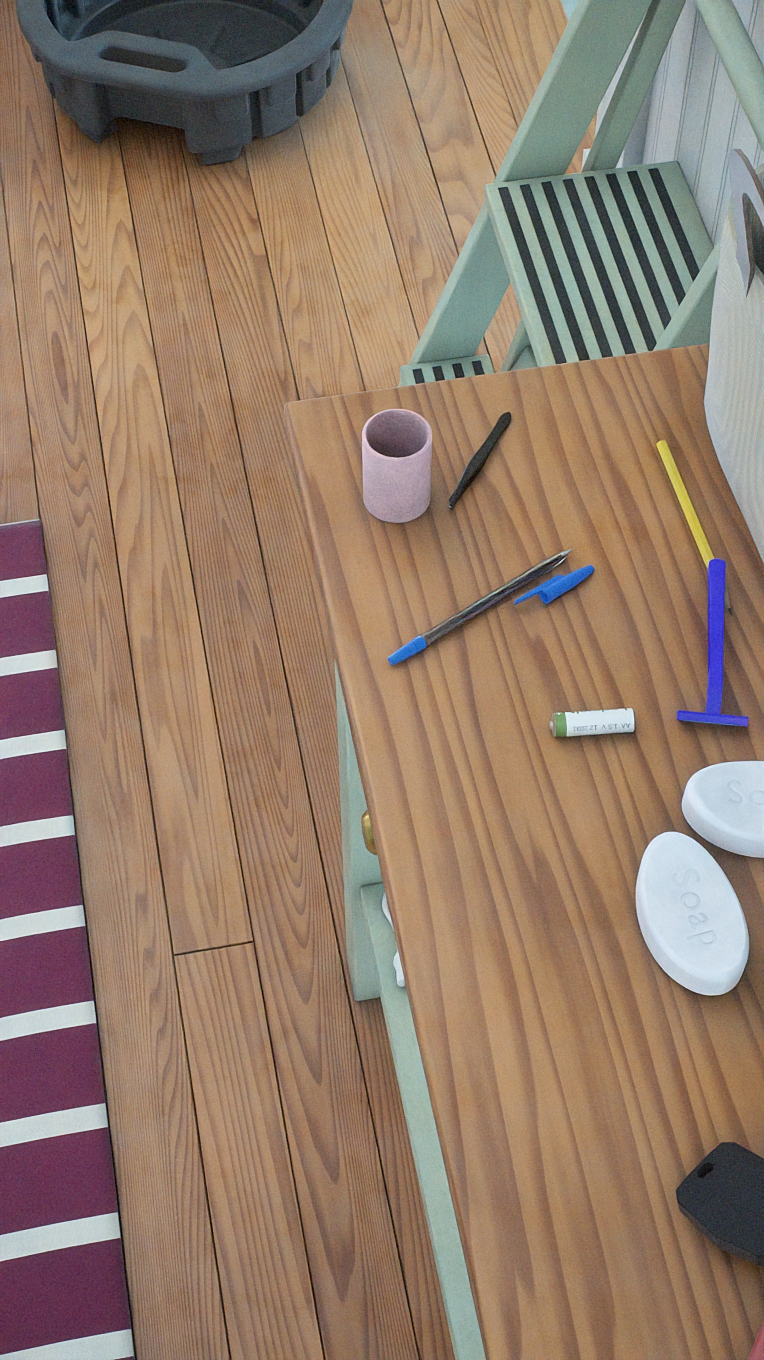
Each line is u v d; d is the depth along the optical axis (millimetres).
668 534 1238
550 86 1825
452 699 1165
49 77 2586
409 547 1232
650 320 1798
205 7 2837
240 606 2208
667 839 1069
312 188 2613
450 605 1206
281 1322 1743
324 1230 1792
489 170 2635
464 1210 985
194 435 2357
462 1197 989
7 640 2167
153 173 2631
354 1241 1786
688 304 1563
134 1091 1870
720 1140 1006
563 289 1820
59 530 2272
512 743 1147
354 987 1901
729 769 1103
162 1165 1828
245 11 2832
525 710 1160
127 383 2407
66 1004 1911
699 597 1209
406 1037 1643
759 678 1174
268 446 2346
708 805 1084
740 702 1164
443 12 2833
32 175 2629
